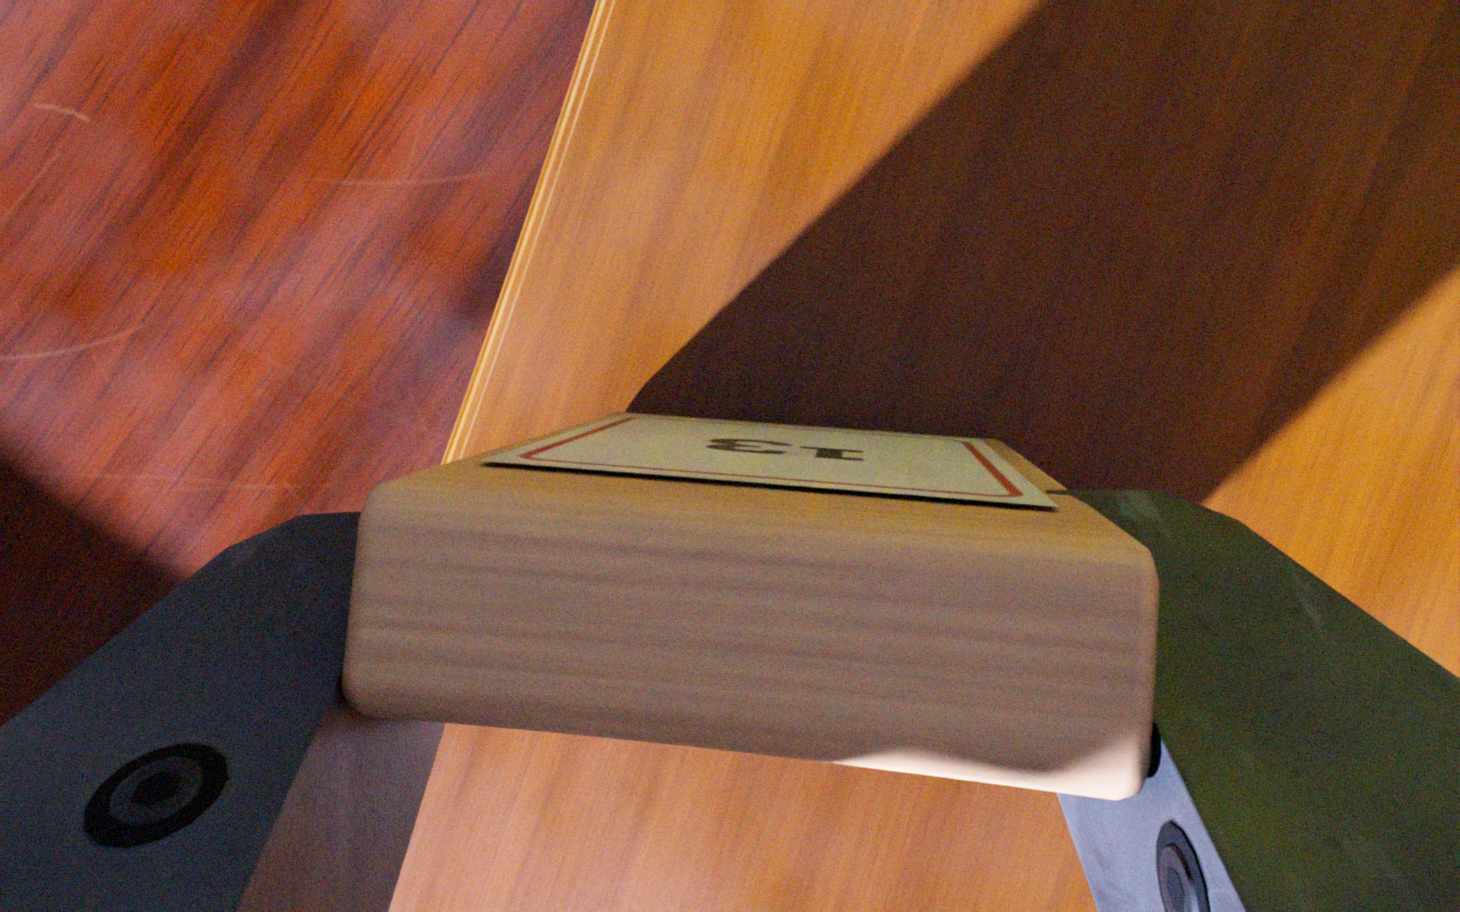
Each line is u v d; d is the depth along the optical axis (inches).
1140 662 3.07
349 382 8.53
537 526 3.28
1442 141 6.21
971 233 6.47
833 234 6.56
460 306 8.45
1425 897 2.69
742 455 4.50
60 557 8.73
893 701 3.13
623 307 6.69
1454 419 6.15
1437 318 6.18
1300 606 3.53
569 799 6.63
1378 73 6.26
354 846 3.52
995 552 3.14
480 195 8.46
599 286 6.72
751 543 3.20
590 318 6.72
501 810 6.67
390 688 3.31
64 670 8.69
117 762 3.16
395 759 3.90
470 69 8.50
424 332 8.48
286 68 8.66
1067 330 6.39
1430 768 3.01
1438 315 6.18
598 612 3.24
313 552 3.93
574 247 6.74
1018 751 3.10
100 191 8.79
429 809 6.72
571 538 3.26
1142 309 6.35
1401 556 6.16
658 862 6.55
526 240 6.80
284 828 3.01
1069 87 6.44
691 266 6.66
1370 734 3.10
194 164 8.72
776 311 6.59
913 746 3.13
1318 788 2.95
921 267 6.50
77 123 8.83
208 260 8.68
